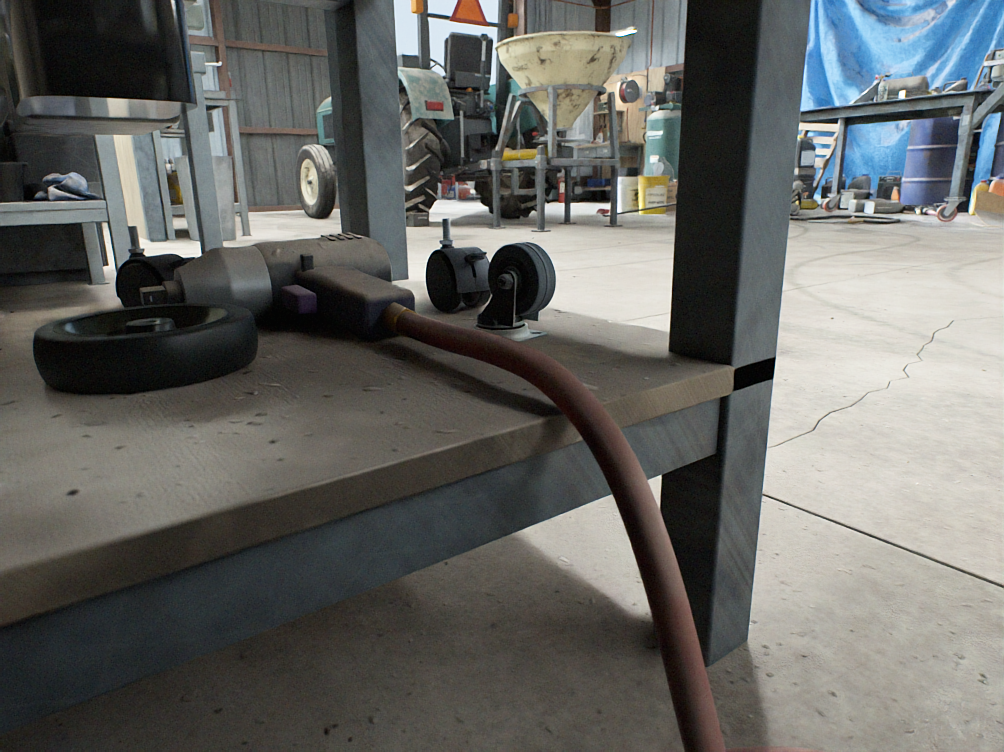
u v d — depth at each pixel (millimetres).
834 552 612
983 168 7131
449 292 579
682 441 402
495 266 475
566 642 499
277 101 8541
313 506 259
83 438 307
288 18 8417
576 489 355
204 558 238
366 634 512
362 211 765
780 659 477
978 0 6954
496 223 5022
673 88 9578
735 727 419
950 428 907
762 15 356
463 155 5368
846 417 956
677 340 437
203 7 7701
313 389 375
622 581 574
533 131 5789
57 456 287
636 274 2452
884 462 803
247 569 253
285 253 538
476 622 523
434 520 302
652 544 288
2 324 574
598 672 468
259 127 8430
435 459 289
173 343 374
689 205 411
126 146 4386
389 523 288
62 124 1083
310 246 554
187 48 868
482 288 586
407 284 764
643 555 289
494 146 5635
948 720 421
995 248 3105
